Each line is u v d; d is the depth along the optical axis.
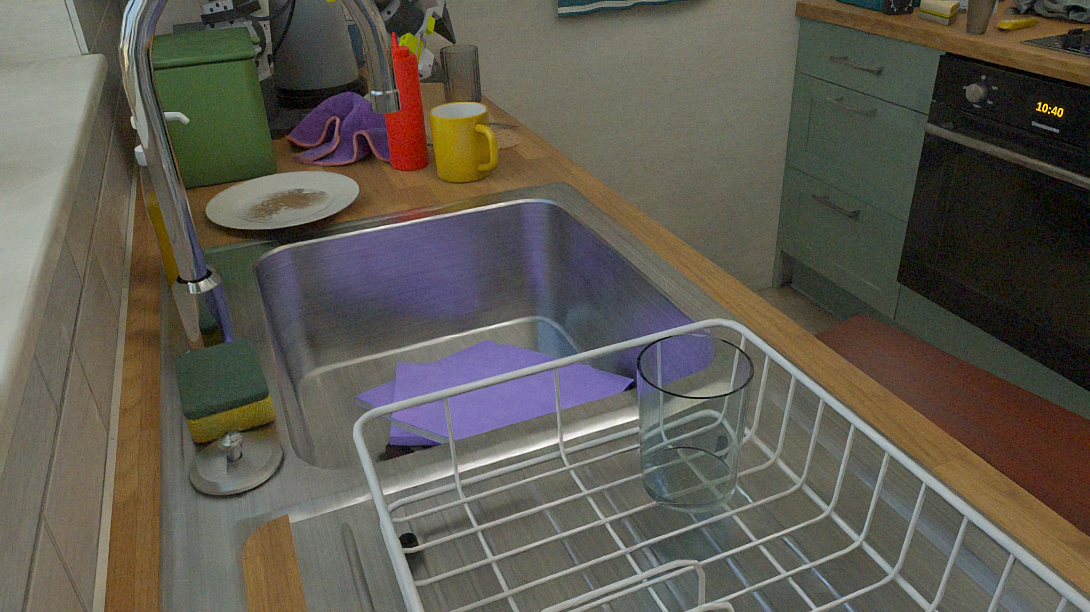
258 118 1.137
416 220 1.018
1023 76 1.668
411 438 0.790
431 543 0.525
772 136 2.431
